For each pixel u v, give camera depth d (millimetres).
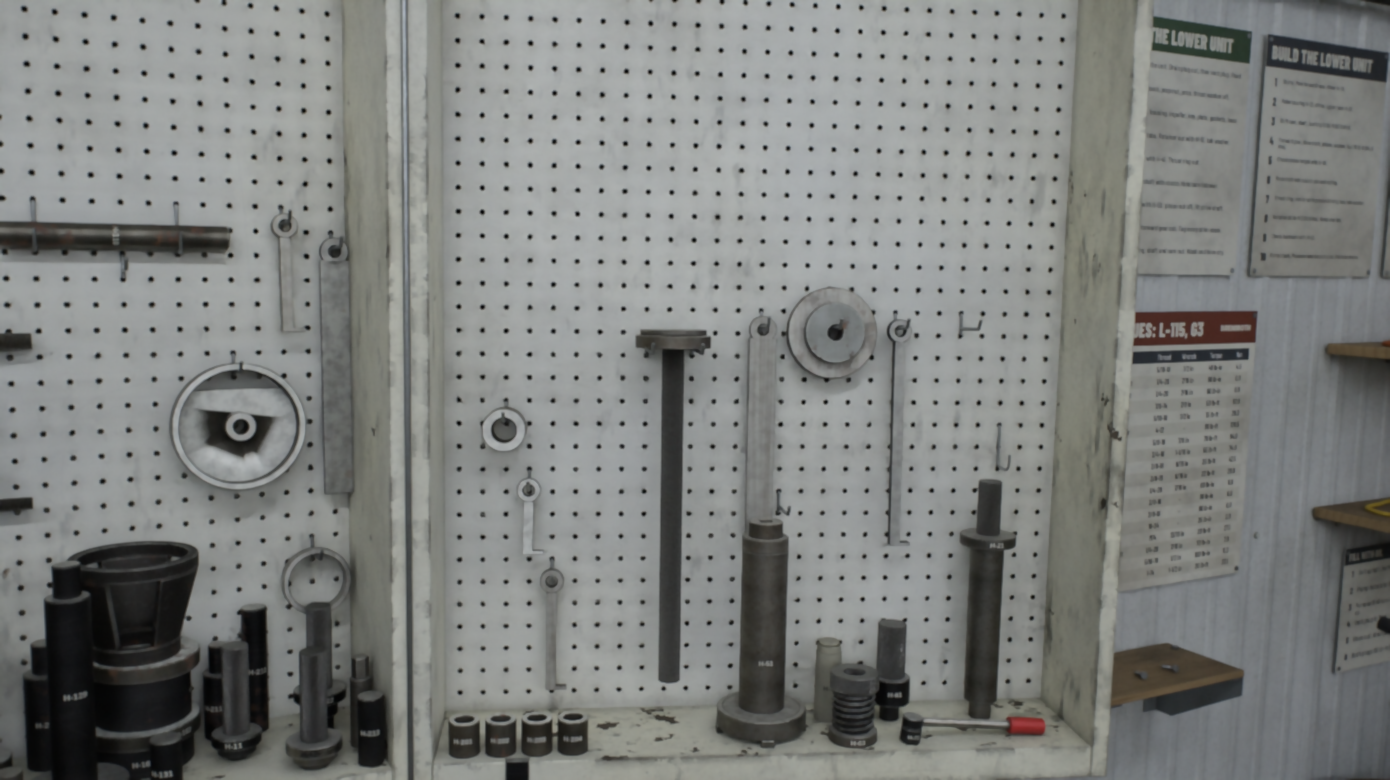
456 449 1313
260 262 1259
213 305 1242
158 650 1160
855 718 1264
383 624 1208
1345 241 2152
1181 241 1953
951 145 1332
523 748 1233
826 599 1378
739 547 1360
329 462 1292
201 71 1213
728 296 1325
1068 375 1348
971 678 1344
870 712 1272
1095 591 1276
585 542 1340
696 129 1300
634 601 1354
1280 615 2199
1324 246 2126
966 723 1290
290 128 1259
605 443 1330
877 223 1333
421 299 1152
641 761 1230
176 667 1167
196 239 1200
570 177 1292
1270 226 2052
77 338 1187
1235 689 1910
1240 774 2196
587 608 1349
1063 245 1359
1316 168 2092
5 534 1176
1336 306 2176
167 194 1210
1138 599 2014
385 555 1190
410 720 1194
